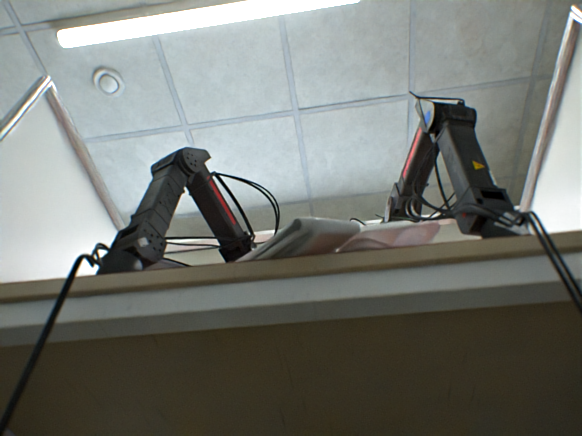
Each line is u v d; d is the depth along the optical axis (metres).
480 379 0.779
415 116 2.511
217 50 2.273
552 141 1.271
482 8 2.146
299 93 2.424
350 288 0.584
